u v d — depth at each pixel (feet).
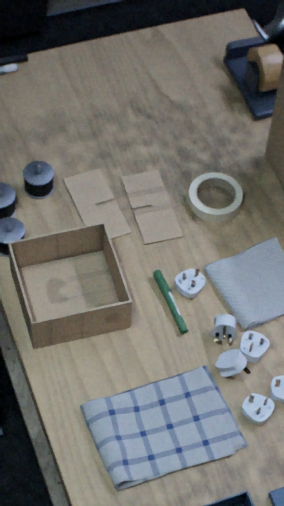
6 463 9.760
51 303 7.012
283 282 7.130
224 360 6.745
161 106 7.841
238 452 6.570
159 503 6.403
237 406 6.715
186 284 7.039
